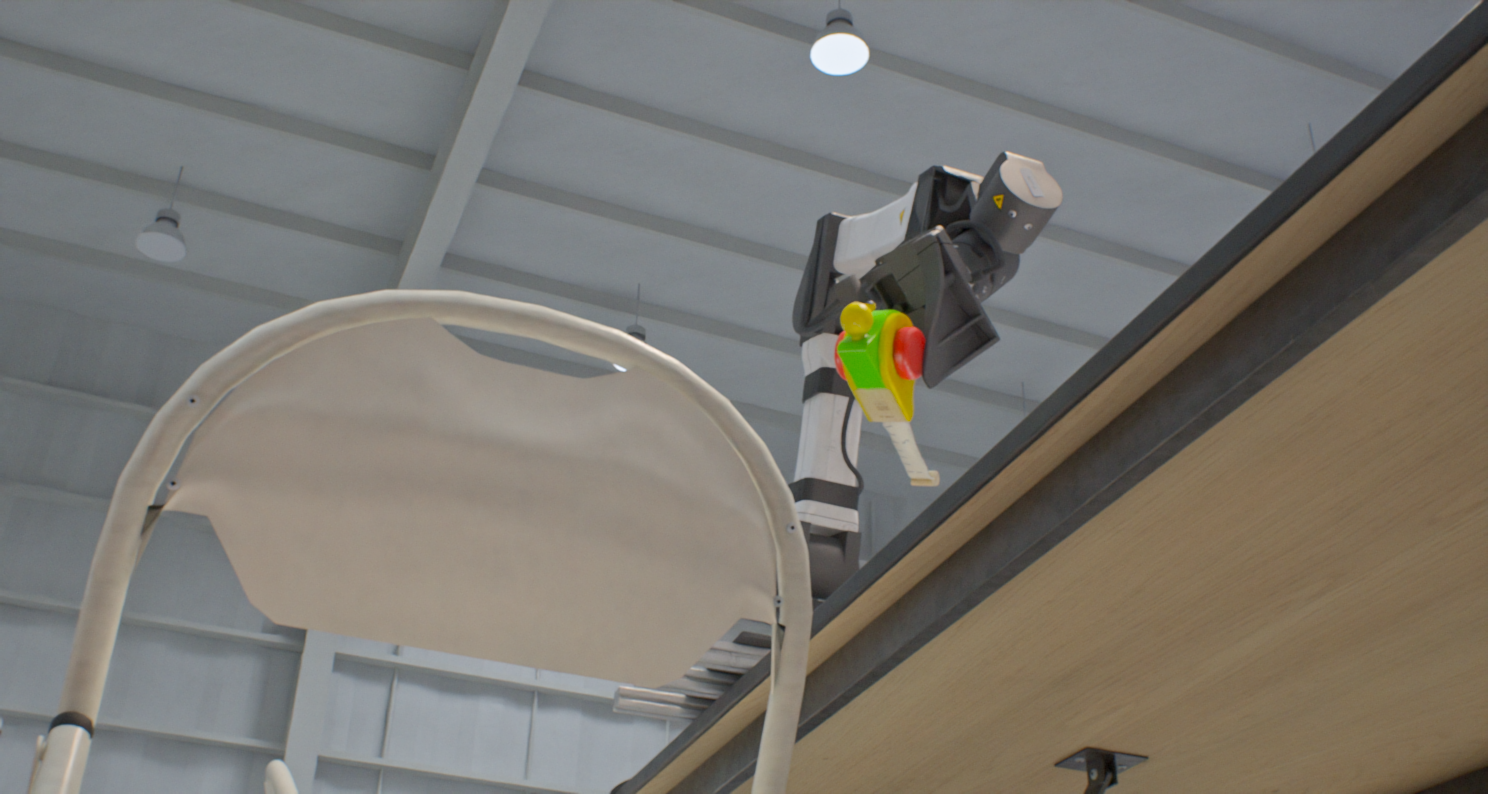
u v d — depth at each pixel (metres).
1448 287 0.824
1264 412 0.940
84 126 14.938
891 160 14.998
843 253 1.546
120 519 0.910
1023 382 18.397
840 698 1.267
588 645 0.988
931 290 1.205
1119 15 13.268
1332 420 0.945
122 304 17.566
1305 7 13.123
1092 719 1.411
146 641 16.323
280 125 14.624
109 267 16.629
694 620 1.014
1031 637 1.251
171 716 16.111
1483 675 1.291
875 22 13.428
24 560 16.278
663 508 1.002
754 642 1.387
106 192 15.811
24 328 17.437
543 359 18.180
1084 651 1.273
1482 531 1.066
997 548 1.056
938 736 1.464
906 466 1.258
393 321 0.964
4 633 15.867
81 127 14.952
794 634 1.045
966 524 1.081
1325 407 0.932
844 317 1.154
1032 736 1.456
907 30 13.499
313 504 0.932
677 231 15.863
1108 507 1.053
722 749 1.502
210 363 0.935
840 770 1.562
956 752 1.503
